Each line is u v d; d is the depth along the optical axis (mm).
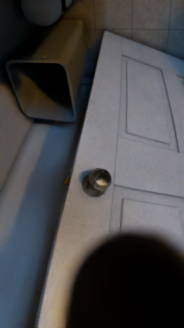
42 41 930
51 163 869
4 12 810
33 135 1025
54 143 970
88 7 1139
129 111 694
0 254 547
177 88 905
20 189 756
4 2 804
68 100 1018
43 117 938
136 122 659
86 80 1384
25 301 470
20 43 963
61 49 829
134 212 404
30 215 654
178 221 403
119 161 516
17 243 569
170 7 1040
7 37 845
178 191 470
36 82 1065
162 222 394
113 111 669
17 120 932
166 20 1088
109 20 1160
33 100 1021
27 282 493
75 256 304
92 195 413
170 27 1106
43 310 254
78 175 453
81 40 1067
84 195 413
